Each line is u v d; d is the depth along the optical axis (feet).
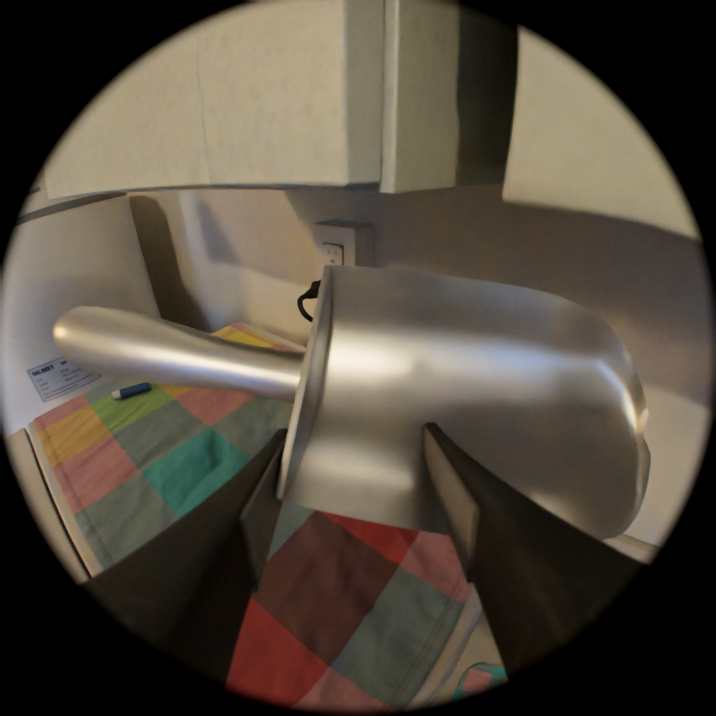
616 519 0.302
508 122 0.484
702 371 0.838
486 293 0.342
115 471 0.850
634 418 0.378
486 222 1.093
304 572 0.644
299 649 0.516
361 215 1.384
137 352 0.295
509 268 1.113
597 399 0.383
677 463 0.984
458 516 0.218
